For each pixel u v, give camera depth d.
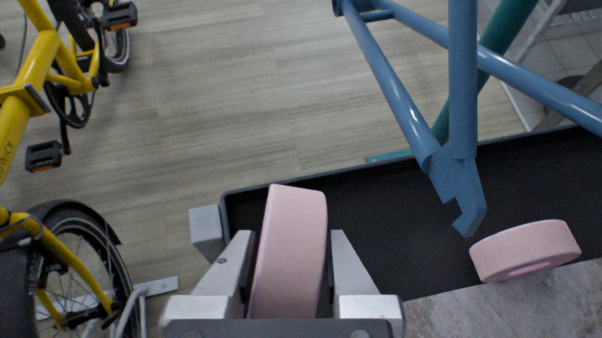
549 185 0.365
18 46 1.573
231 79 1.499
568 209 0.355
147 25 1.622
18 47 1.571
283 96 1.464
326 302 0.320
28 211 0.805
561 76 1.494
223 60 1.540
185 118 1.423
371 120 1.417
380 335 0.102
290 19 1.634
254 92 1.473
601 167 0.373
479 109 1.436
